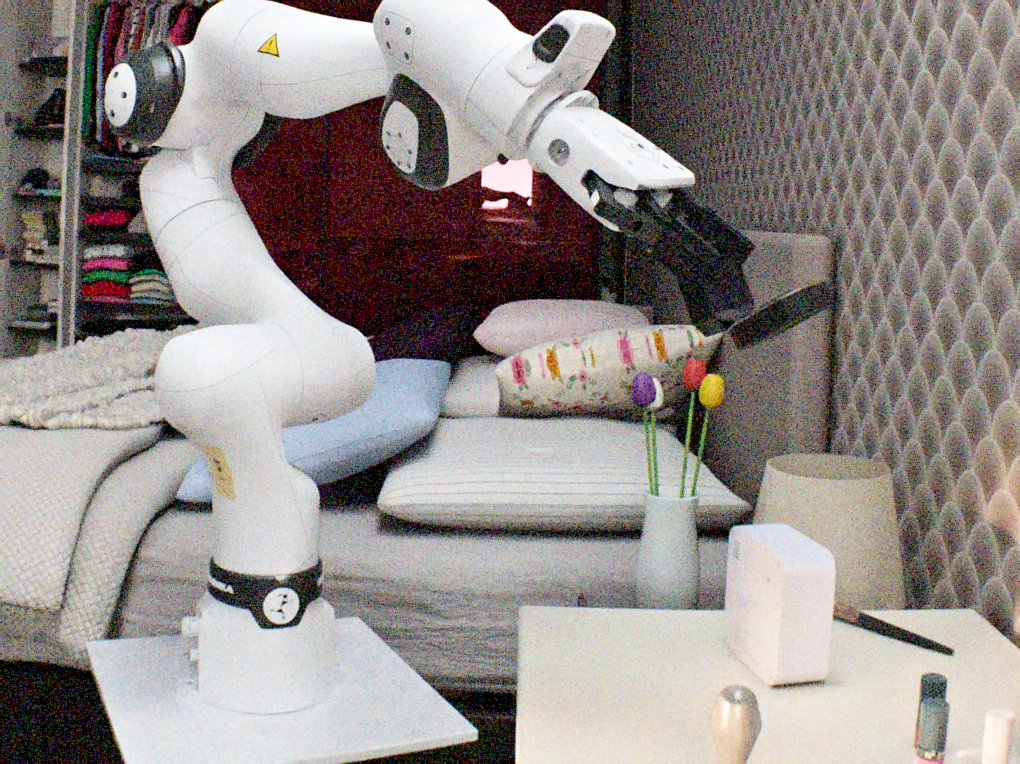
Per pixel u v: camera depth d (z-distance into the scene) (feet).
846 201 5.268
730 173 8.369
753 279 6.343
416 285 16.419
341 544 5.884
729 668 2.919
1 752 5.720
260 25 3.643
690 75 10.555
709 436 7.574
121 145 17.179
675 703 2.695
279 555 3.543
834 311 5.405
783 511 3.950
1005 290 3.400
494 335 9.299
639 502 5.956
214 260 3.792
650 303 13.301
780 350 5.597
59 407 6.643
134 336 9.437
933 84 4.117
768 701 2.693
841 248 5.327
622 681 2.840
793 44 6.429
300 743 3.258
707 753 2.411
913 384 4.218
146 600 5.824
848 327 5.152
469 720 5.522
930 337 4.060
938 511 3.856
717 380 4.996
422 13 2.955
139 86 3.810
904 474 4.252
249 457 3.496
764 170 7.163
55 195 17.368
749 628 2.941
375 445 6.226
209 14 3.876
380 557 5.789
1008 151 3.415
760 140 7.311
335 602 5.745
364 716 3.475
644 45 14.767
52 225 18.376
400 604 5.712
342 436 6.245
